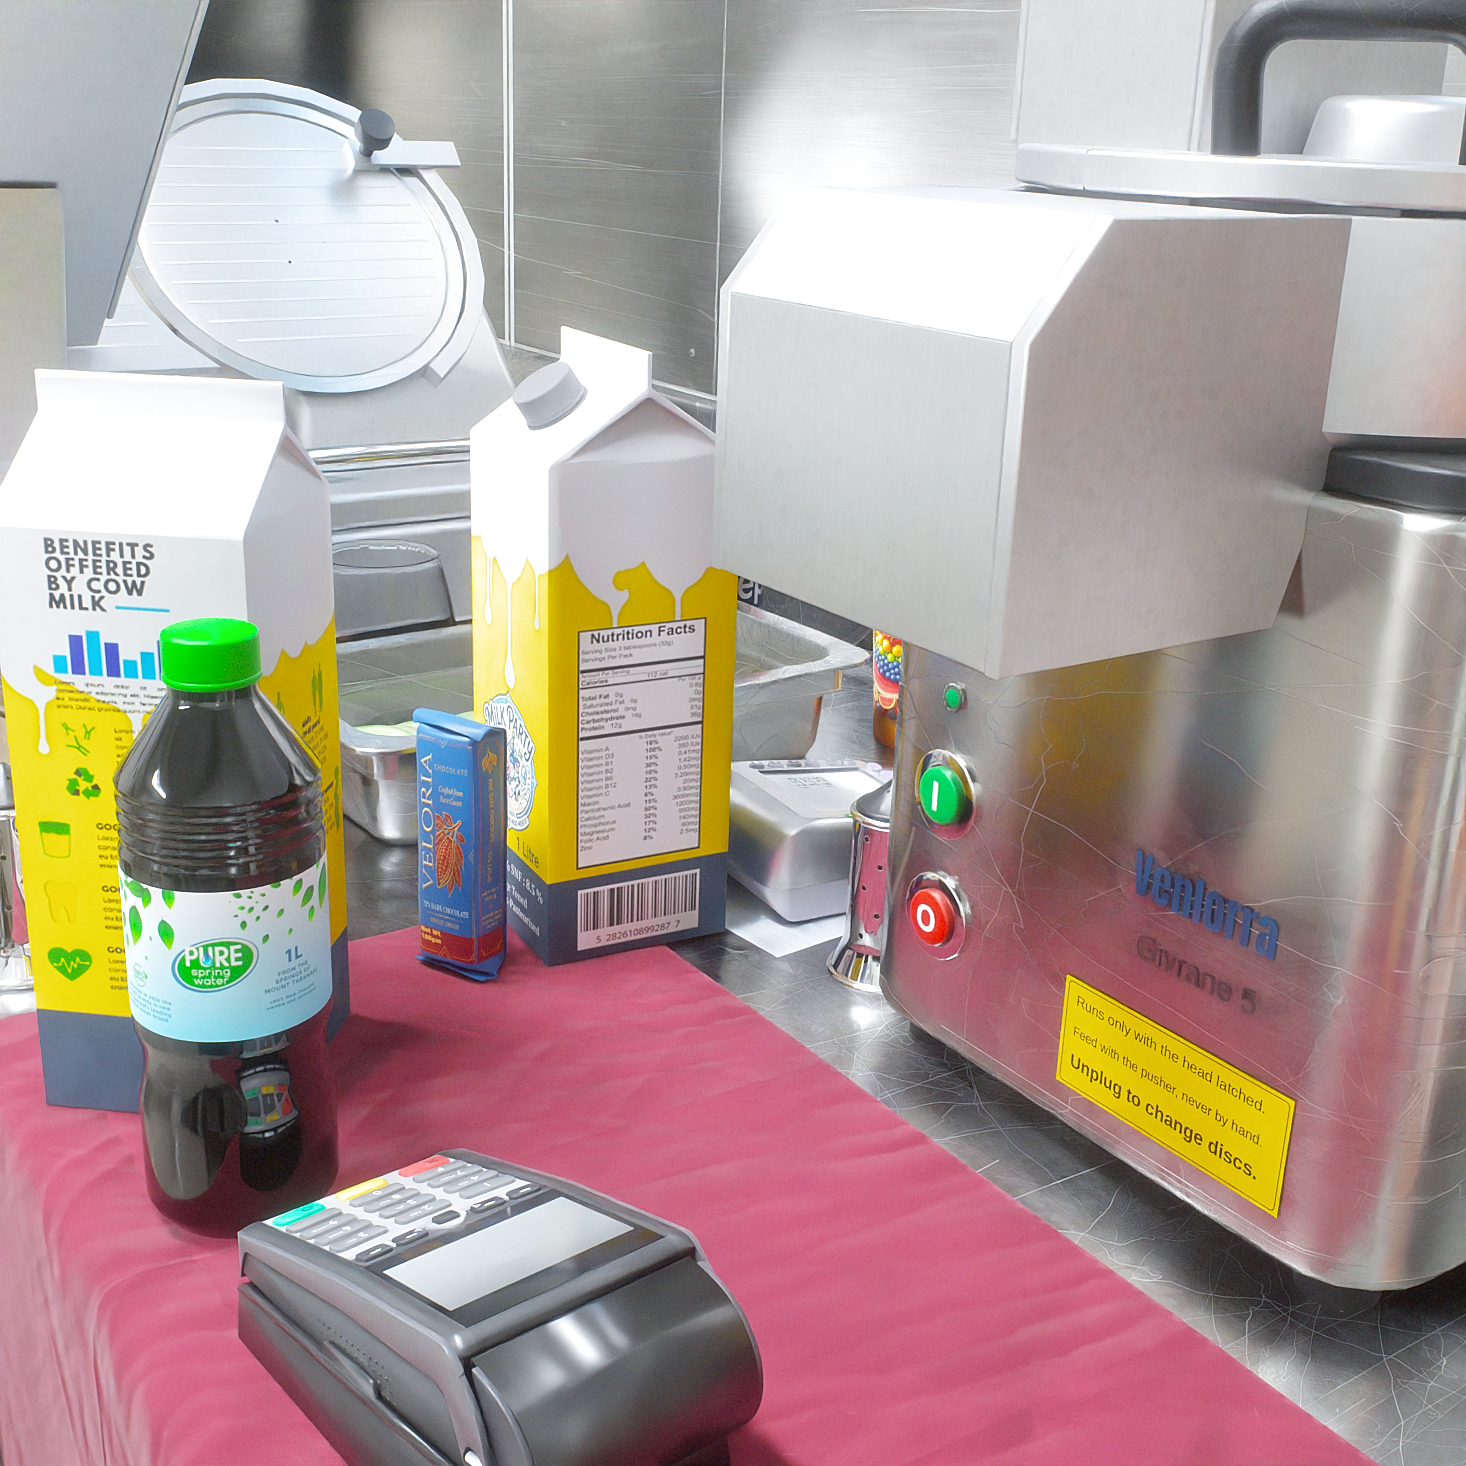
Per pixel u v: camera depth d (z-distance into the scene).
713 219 1.328
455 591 1.223
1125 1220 0.622
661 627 0.759
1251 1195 0.575
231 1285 0.567
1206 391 0.477
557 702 0.746
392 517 1.192
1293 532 0.514
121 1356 0.545
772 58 1.239
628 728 0.766
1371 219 0.488
